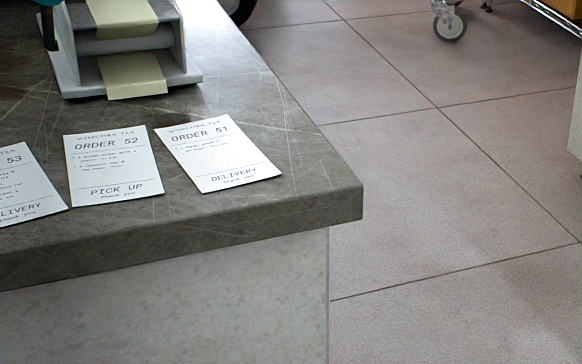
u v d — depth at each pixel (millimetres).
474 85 3076
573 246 2277
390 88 3008
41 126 696
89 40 743
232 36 876
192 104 746
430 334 1948
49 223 586
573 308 2060
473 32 3501
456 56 3283
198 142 690
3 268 562
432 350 1904
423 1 3766
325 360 747
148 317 650
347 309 2001
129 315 642
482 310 2031
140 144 680
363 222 2304
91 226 586
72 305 618
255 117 734
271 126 722
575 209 2431
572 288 2125
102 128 700
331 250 2189
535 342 1949
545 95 3047
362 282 2088
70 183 626
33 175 632
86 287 617
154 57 771
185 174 650
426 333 1949
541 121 2875
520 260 2208
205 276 655
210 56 832
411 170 2549
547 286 2125
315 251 689
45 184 623
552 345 1945
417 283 2100
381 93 2970
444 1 3342
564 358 1911
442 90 3023
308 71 3079
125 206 609
